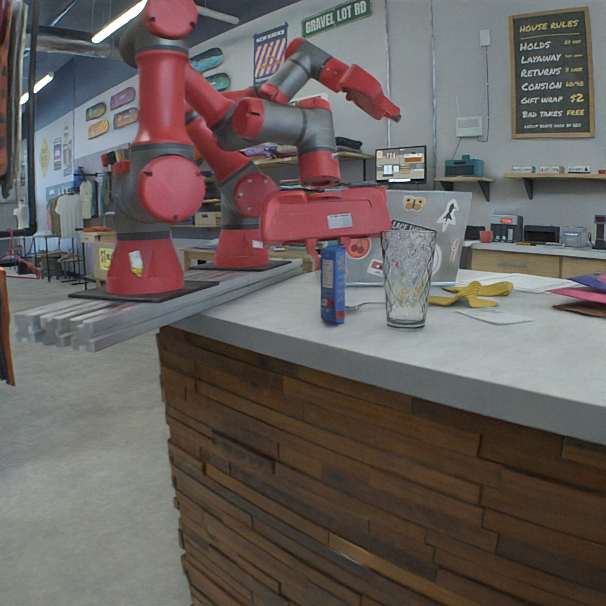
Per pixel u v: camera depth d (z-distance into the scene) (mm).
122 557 1379
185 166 606
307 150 721
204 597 1009
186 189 612
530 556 471
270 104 676
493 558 501
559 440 434
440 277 1057
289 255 3394
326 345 608
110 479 1848
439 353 561
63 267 8579
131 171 615
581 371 479
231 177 916
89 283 7474
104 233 6179
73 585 1222
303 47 917
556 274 2373
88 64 6932
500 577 498
